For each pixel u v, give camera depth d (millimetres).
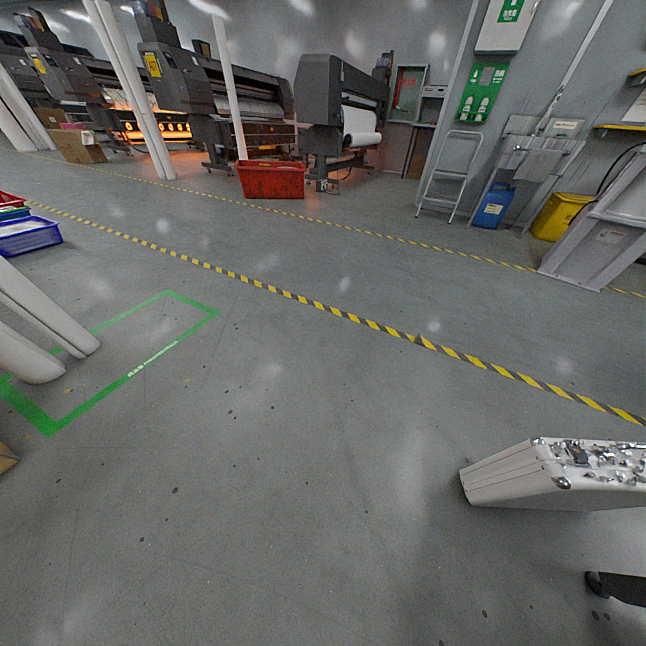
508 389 985
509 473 522
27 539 560
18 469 663
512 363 1099
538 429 858
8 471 658
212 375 940
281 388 916
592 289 1687
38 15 3372
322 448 759
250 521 612
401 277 1652
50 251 1601
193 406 837
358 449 764
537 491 457
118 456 704
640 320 1442
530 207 2630
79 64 3738
